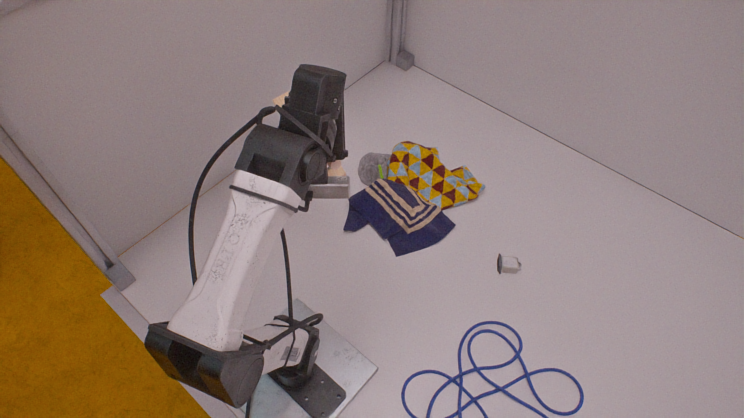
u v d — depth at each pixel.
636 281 1.032
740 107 0.934
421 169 1.177
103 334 1.926
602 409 0.882
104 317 1.967
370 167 1.176
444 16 1.268
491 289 1.022
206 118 1.050
